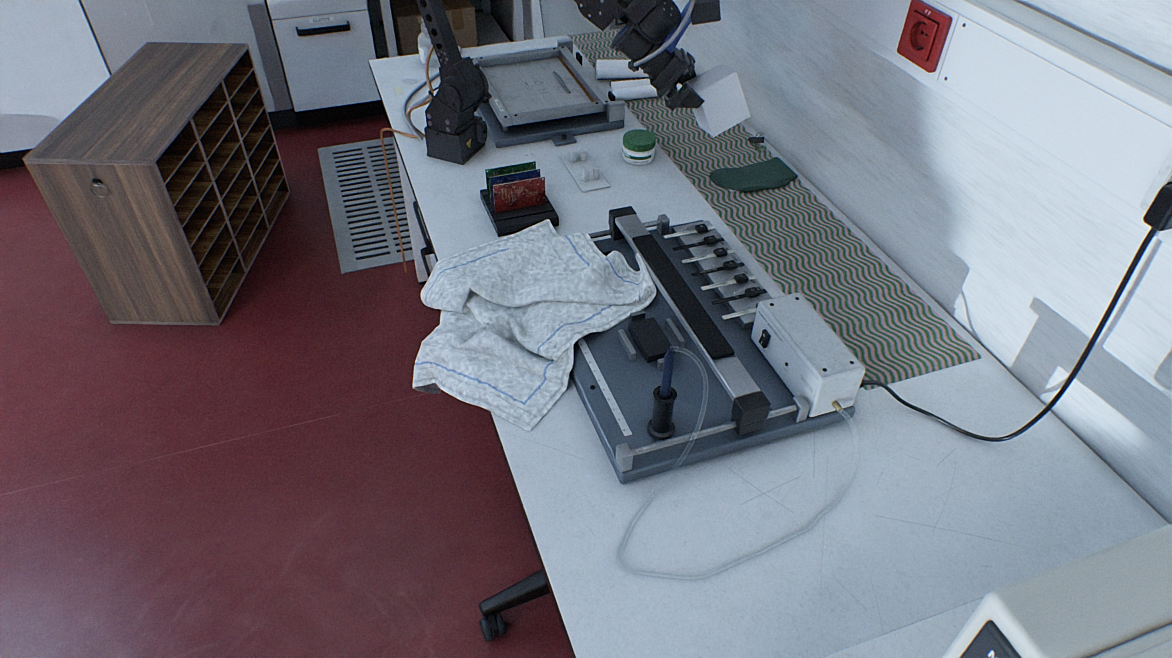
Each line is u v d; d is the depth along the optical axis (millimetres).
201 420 2083
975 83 1055
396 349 2295
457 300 1261
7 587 1719
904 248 1377
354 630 1656
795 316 1130
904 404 1129
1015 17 1002
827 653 867
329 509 1880
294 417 2095
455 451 2016
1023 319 1159
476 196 1547
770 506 1011
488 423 2088
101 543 1804
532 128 1716
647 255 1249
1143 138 852
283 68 3132
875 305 1312
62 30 2718
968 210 1215
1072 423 1115
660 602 910
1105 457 1075
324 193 2913
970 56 1053
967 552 964
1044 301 1116
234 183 2551
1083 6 964
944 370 1200
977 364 1211
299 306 2433
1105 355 1041
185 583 1732
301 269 2571
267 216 2773
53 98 2845
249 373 2215
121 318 2346
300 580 1740
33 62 2750
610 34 2162
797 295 1165
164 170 2088
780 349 1121
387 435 2053
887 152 1365
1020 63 980
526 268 1309
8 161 2996
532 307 1266
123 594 1710
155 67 2388
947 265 1285
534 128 1717
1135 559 481
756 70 1715
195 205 2210
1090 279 1037
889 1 1176
